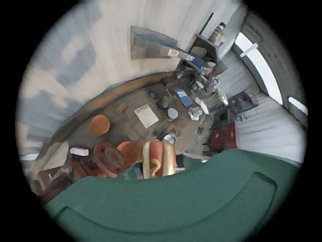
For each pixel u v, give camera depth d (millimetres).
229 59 1096
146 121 361
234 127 980
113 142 265
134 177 64
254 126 738
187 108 521
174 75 599
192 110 501
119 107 311
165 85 506
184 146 392
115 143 267
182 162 76
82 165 58
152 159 60
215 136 1448
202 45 261
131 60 215
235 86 1567
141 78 351
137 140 312
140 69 311
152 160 59
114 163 130
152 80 446
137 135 321
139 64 269
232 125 1069
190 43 278
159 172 64
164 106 370
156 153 62
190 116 487
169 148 67
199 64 390
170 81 511
